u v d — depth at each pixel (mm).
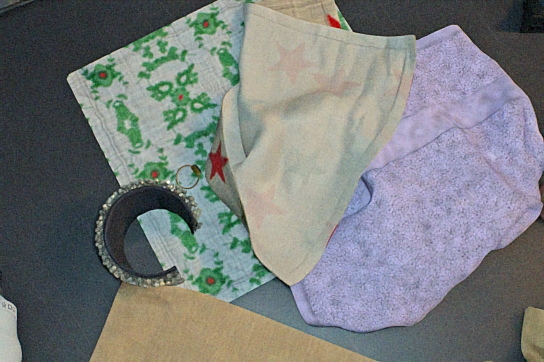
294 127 607
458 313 604
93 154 633
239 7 665
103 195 625
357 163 598
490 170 587
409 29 662
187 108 642
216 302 600
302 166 619
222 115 612
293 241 604
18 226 618
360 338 599
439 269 572
